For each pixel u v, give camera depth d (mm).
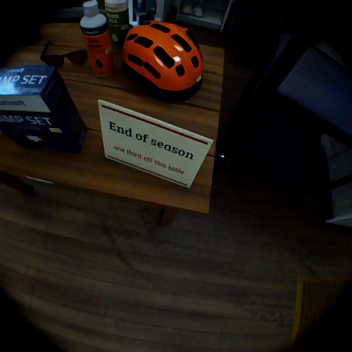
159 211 1114
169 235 1073
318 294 1043
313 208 1255
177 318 927
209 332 920
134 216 1085
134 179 415
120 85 504
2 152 395
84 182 399
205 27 1849
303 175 1107
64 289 902
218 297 988
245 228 1144
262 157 1111
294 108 656
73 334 828
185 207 408
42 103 261
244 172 1281
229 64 1664
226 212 1165
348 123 662
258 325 954
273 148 1146
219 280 1021
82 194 1090
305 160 1150
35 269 912
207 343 896
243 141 1134
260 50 1830
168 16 1847
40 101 257
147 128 322
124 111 308
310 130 1250
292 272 1082
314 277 1083
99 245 1008
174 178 411
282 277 1065
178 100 503
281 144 1166
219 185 1223
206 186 432
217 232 1114
